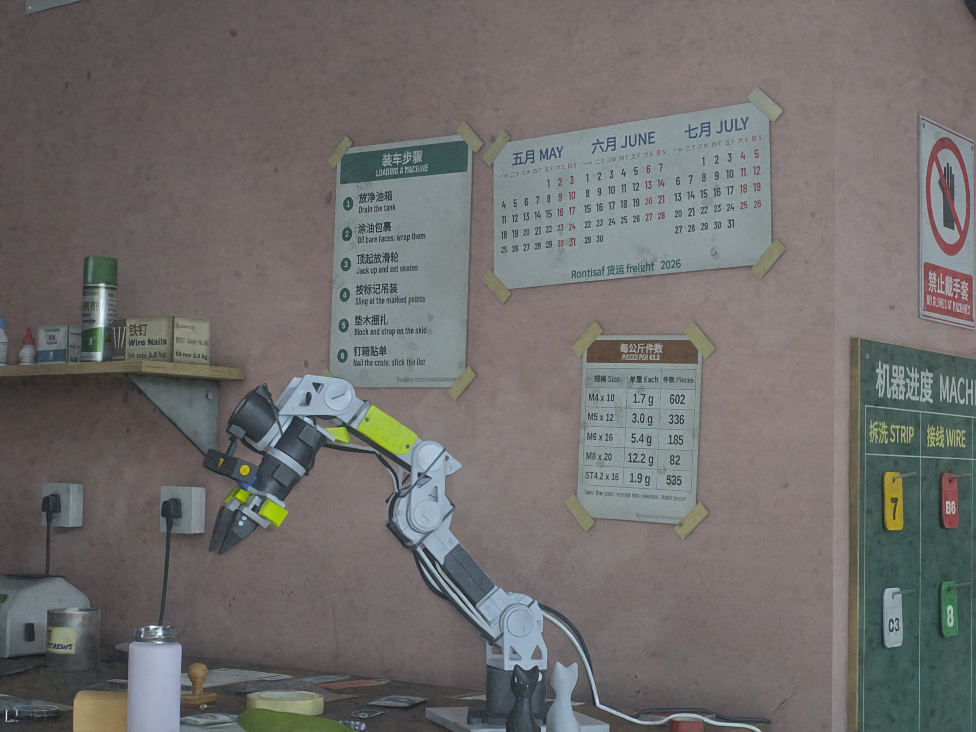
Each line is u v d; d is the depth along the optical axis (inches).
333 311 113.42
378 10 112.83
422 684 106.14
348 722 87.98
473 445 105.60
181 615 120.94
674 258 97.25
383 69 112.21
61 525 127.63
